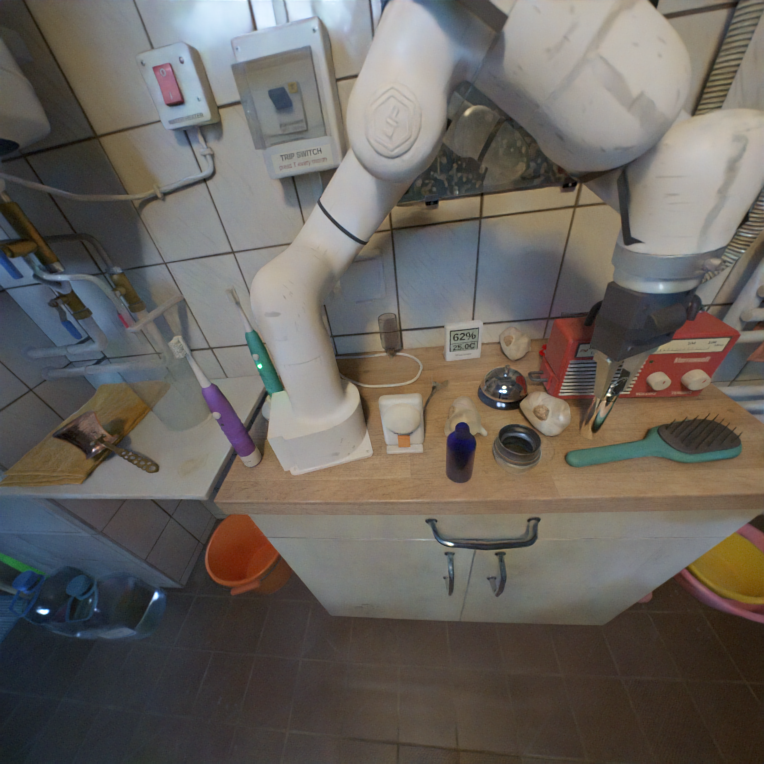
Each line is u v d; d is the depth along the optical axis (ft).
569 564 1.818
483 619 2.715
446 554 1.797
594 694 2.474
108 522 2.796
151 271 1.993
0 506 2.445
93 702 2.876
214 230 1.798
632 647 2.664
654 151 0.717
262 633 3.165
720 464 1.191
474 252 1.780
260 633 3.164
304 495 1.366
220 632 3.220
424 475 1.361
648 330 0.920
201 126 1.479
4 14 1.262
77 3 1.230
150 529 3.235
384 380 1.960
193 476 1.735
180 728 2.658
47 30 1.287
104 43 1.305
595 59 0.560
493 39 0.580
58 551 3.123
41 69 1.372
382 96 0.642
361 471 1.427
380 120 0.666
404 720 2.521
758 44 1.167
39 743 2.685
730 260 1.472
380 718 2.550
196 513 3.936
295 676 2.848
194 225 1.787
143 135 1.517
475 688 2.614
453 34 0.586
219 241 1.837
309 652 2.982
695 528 1.455
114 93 1.415
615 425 1.421
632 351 1.009
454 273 1.868
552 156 0.788
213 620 3.316
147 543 3.185
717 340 1.268
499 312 2.007
